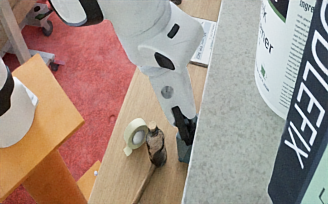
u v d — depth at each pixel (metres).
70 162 1.496
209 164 0.209
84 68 1.888
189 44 0.387
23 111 0.733
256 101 0.246
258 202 0.196
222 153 0.215
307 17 0.176
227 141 0.222
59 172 0.914
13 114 0.698
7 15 1.365
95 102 1.741
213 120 0.232
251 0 0.327
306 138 0.140
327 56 0.112
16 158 0.696
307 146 0.141
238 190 0.200
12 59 1.871
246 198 0.197
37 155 0.710
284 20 0.189
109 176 0.589
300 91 0.134
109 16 0.373
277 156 0.171
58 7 0.372
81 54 1.958
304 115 0.136
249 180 0.205
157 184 0.592
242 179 0.205
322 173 0.135
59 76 1.828
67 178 0.971
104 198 0.561
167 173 0.609
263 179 0.206
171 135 0.663
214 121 0.231
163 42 0.385
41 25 1.878
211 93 0.247
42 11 1.871
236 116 0.236
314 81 0.123
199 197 0.194
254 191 0.200
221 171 0.207
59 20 2.143
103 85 1.822
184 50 0.382
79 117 0.793
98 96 1.769
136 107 0.697
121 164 0.608
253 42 0.288
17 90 0.715
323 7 0.106
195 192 0.196
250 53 0.278
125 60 1.963
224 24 0.299
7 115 0.682
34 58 0.903
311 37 0.117
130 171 0.602
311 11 0.172
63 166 0.950
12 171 0.674
